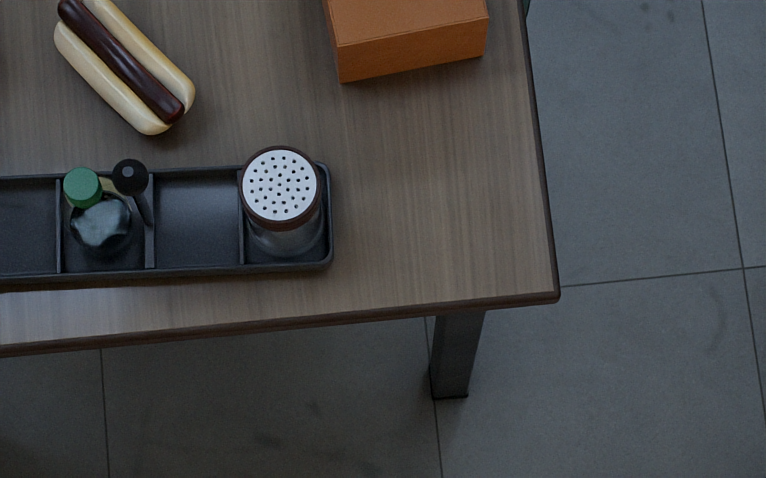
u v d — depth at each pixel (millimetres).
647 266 2447
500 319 2429
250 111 1698
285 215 1559
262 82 1705
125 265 1657
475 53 1702
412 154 1688
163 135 1692
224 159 1687
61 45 1671
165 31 1717
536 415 2397
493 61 1711
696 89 2508
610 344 2421
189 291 1656
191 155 1688
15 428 2392
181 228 1665
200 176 1673
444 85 1705
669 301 2435
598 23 2532
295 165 1570
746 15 2535
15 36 1716
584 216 2464
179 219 1667
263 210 1560
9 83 1705
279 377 2409
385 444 2388
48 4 1724
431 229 1671
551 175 2478
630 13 2535
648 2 2539
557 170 2479
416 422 2395
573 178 2477
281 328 1660
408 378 2409
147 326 1648
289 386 2406
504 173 1684
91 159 1687
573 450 2386
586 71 2514
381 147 1690
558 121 2496
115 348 2418
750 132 2493
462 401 2402
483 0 1629
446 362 2179
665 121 2497
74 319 1650
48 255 1659
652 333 2424
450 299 1655
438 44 1661
